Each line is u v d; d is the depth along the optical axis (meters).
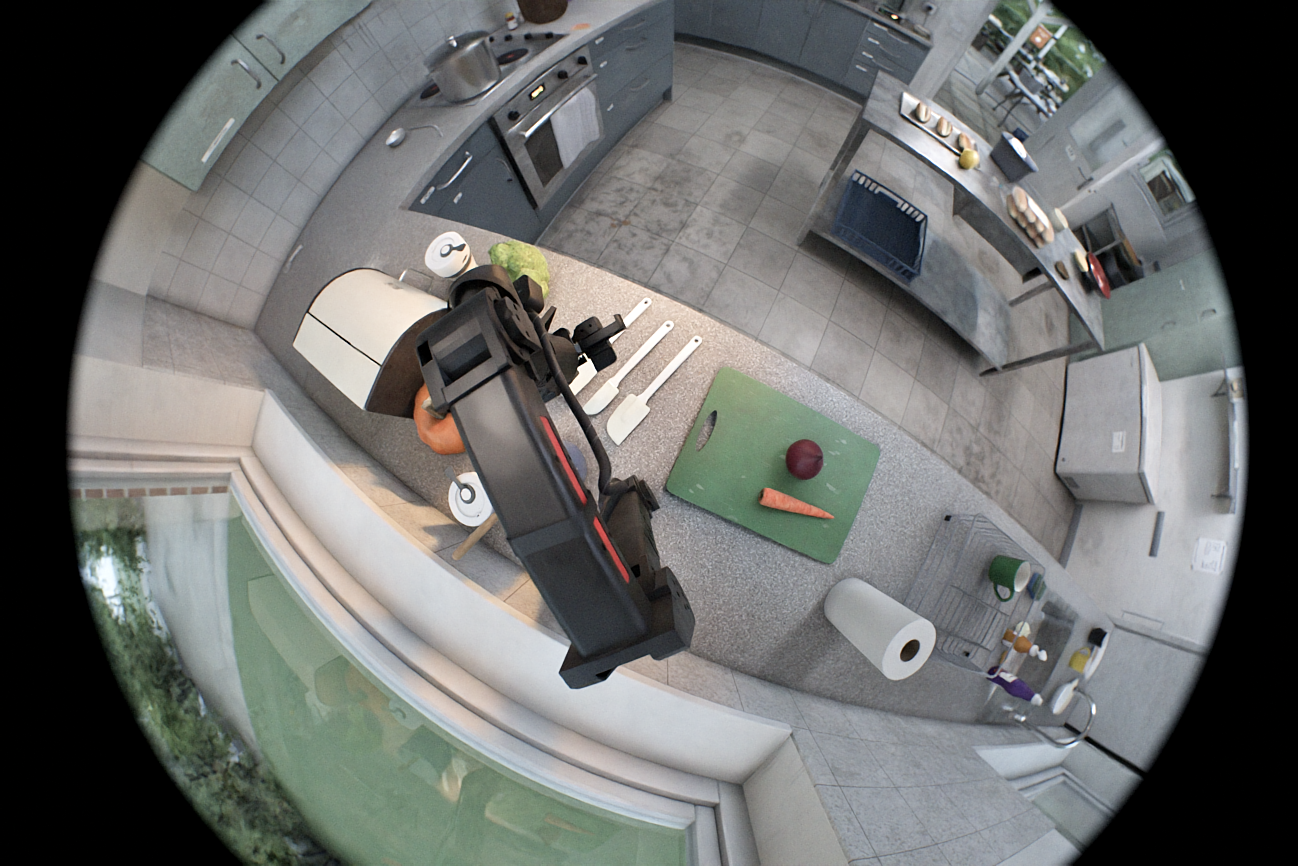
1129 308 0.780
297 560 0.399
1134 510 0.816
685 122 1.644
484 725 0.380
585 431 0.255
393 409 0.538
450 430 0.553
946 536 0.613
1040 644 0.687
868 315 1.556
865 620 0.467
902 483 0.622
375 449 0.652
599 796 0.346
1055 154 0.745
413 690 0.362
